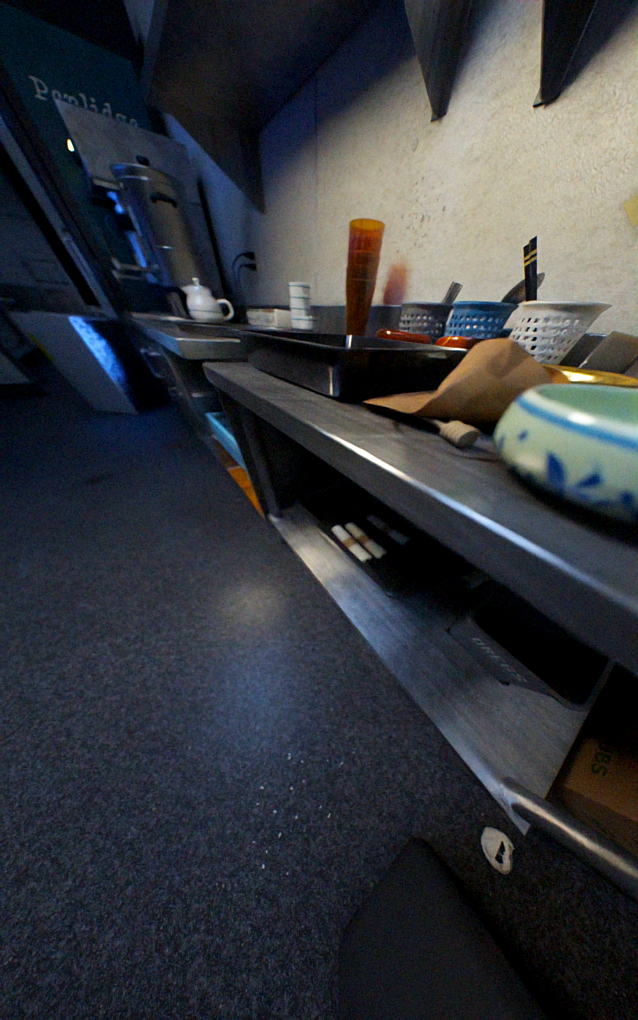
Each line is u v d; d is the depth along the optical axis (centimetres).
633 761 38.9
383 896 39.8
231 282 130.1
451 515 13.0
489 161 40.0
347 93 50.5
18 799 47.6
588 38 29.3
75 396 254.6
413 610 61.4
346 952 36.0
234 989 35.4
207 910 39.9
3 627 72.2
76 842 44.2
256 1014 34.2
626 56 28.2
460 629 50.3
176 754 53.7
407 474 14.8
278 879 42.5
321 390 28.1
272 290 104.5
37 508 114.3
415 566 72.5
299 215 74.7
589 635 10.1
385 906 38.2
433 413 19.8
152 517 114.3
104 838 44.7
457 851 45.9
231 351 47.1
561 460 10.1
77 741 54.4
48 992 34.5
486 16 33.9
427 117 43.1
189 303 85.4
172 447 173.8
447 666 51.6
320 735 57.6
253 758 54.0
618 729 44.7
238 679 65.5
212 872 42.7
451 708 45.9
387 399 23.5
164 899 40.4
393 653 53.0
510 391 17.5
